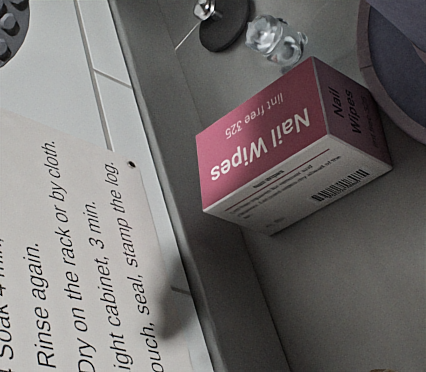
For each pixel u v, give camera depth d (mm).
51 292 403
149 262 476
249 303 508
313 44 568
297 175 475
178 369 428
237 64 629
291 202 502
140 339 424
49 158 479
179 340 445
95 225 465
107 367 393
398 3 383
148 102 601
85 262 437
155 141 572
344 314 472
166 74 655
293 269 515
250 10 638
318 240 507
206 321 472
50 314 392
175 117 614
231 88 625
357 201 492
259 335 491
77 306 409
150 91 615
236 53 635
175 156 573
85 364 385
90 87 575
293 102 471
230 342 466
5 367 350
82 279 426
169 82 649
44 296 398
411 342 431
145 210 511
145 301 449
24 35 137
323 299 488
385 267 460
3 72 512
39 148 479
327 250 498
